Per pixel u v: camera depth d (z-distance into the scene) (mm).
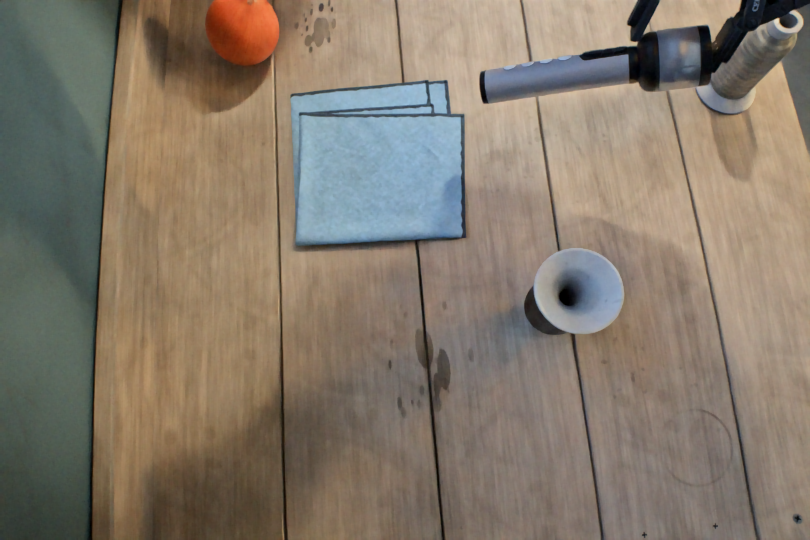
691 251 543
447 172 568
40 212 409
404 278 546
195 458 510
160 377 529
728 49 415
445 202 559
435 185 563
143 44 556
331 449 508
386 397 518
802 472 489
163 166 584
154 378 529
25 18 406
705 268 539
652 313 530
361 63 606
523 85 473
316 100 594
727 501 486
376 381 522
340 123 584
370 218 557
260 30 551
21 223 386
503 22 614
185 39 622
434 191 562
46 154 421
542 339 527
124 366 474
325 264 552
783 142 569
